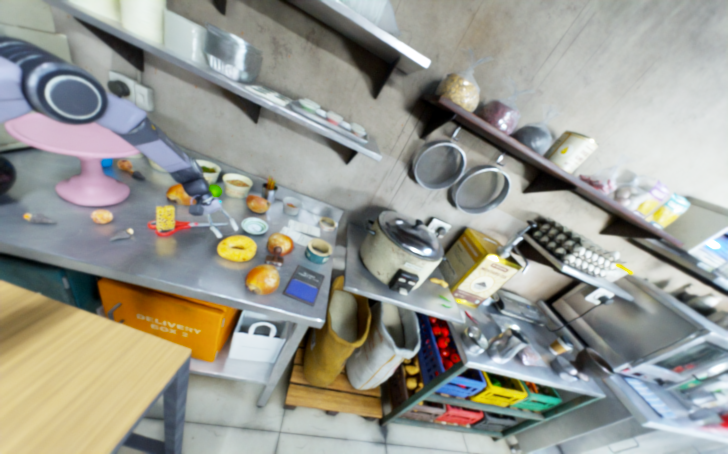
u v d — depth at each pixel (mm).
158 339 456
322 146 989
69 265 529
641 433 1246
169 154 472
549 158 912
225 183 932
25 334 382
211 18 751
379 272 865
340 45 800
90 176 634
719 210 1071
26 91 258
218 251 691
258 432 1026
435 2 746
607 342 1247
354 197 1129
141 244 619
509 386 1233
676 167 1091
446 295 1055
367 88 874
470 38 800
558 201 1176
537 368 1044
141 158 908
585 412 1215
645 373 1221
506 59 836
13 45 260
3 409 317
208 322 769
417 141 989
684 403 1277
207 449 921
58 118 289
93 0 584
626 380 1210
